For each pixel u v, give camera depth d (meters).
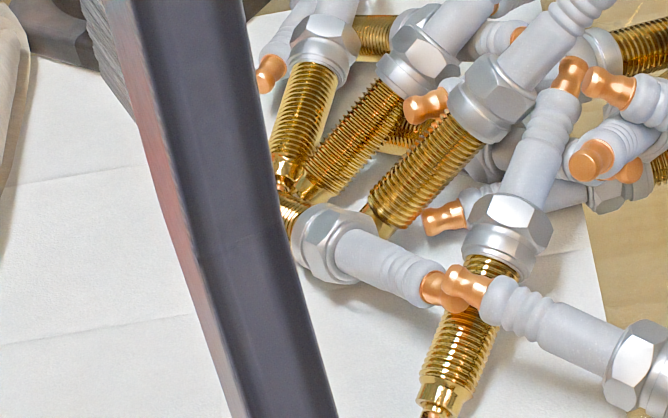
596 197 0.350
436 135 0.344
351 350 0.341
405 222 0.351
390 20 0.393
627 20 0.564
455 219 0.353
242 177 0.171
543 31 0.334
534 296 0.307
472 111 0.338
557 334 0.304
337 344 0.343
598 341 0.302
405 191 0.347
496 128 0.339
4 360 0.359
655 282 0.635
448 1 0.364
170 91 0.158
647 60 0.365
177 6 0.151
